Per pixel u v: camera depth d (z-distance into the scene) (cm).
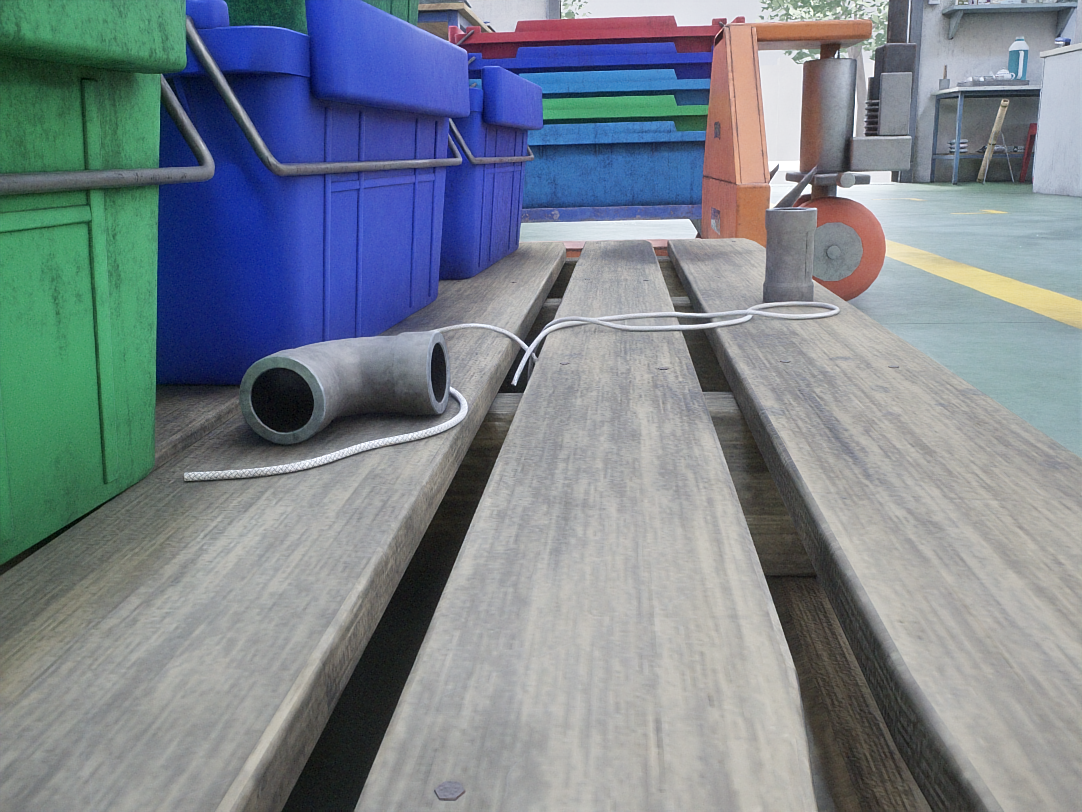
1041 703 20.0
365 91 49.8
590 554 28.3
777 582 53.0
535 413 43.9
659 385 48.5
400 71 55.9
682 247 118.1
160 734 19.8
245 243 47.7
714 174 165.1
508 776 18.2
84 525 31.6
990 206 402.9
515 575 27.0
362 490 34.3
